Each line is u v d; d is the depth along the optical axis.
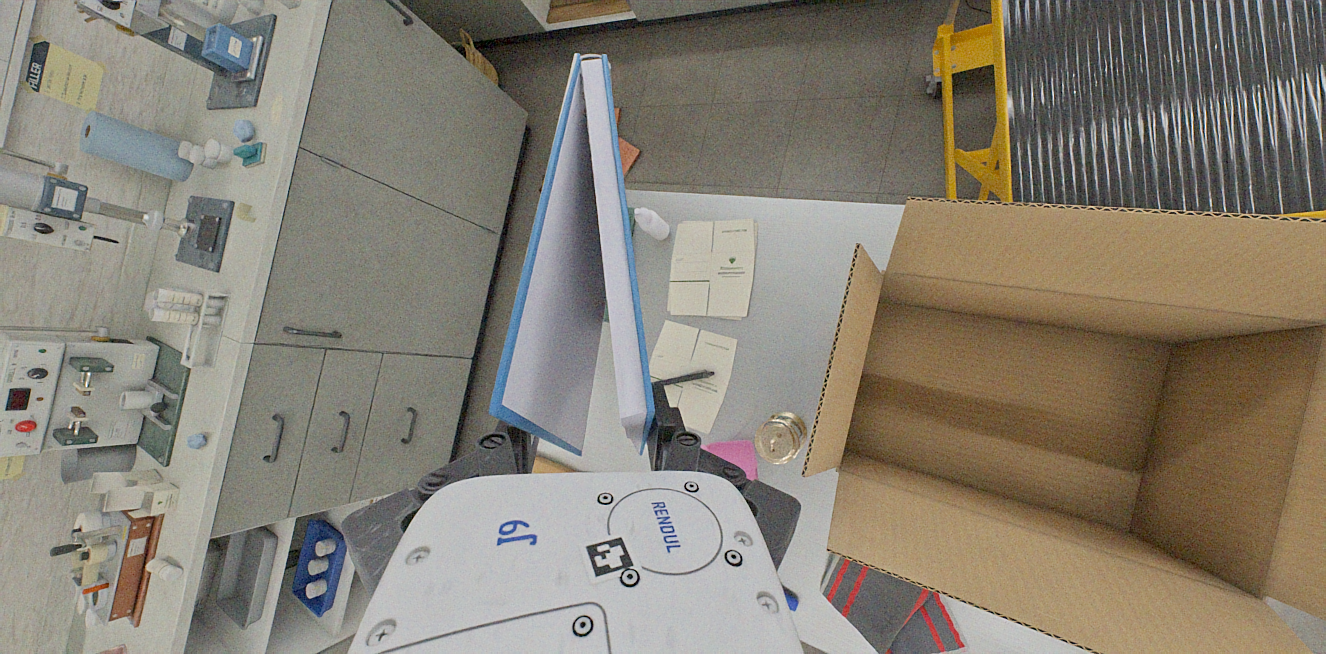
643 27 1.776
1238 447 0.333
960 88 1.275
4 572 1.306
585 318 0.261
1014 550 0.321
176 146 1.330
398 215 1.448
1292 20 0.569
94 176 1.305
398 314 1.520
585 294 0.251
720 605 0.092
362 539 0.119
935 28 1.318
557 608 0.086
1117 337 0.443
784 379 0.582
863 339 0.389
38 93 1.192
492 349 1.960
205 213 1.267
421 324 1.608
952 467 0.491
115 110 1.314
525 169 1.979
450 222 1.629
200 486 1.150
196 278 1.279
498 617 0.084
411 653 0.078
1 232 0.950
